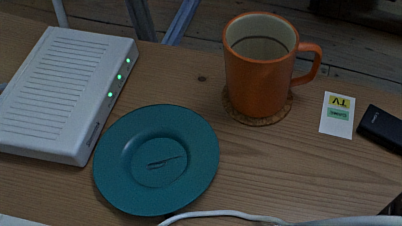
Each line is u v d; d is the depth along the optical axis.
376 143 0.396
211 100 0.395
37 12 1.094
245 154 0.370
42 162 0.339
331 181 0.368
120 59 0.368
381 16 1.280
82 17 1.106
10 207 0.315
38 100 0.332
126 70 0.383
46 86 0.341
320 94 0.417
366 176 0.376
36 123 0.320
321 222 0.190
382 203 0.364
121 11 1.137
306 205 0.353
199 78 0.408
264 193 0.353
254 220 0.334
